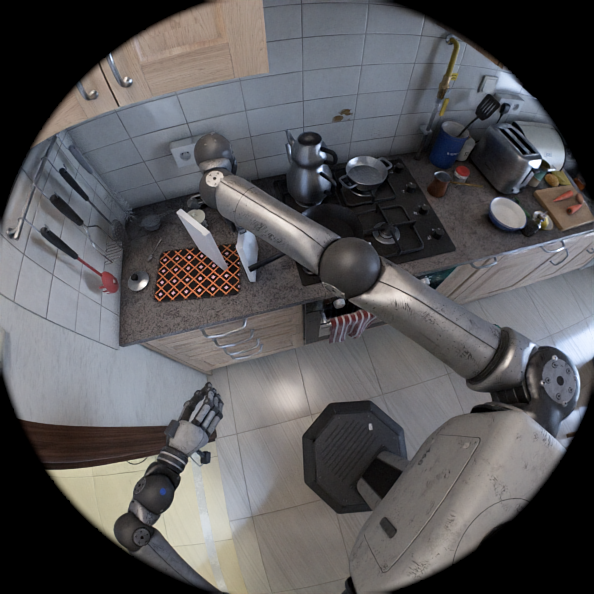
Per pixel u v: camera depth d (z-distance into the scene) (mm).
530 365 337
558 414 300
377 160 1035
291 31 658
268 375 1658
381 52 757
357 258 388
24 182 516
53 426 487
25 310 498
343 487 1183
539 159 906
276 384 1635
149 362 1014
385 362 1674
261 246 976
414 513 301
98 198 870
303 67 761
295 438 1507
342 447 1257
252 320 1009
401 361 1674
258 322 1044
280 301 883
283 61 732
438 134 1050
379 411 1363
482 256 939
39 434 436
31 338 500
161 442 913
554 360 329
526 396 326
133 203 1051
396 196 1055
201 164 471
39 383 492
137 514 398
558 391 311
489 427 304
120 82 391
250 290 902
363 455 1238
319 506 1356
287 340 1399
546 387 315
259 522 1326
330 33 682
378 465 1113
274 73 759
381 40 721
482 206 1040
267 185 1102
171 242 994
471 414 372
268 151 1011
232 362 1505
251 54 448
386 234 949
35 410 457
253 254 883
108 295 832
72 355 621
